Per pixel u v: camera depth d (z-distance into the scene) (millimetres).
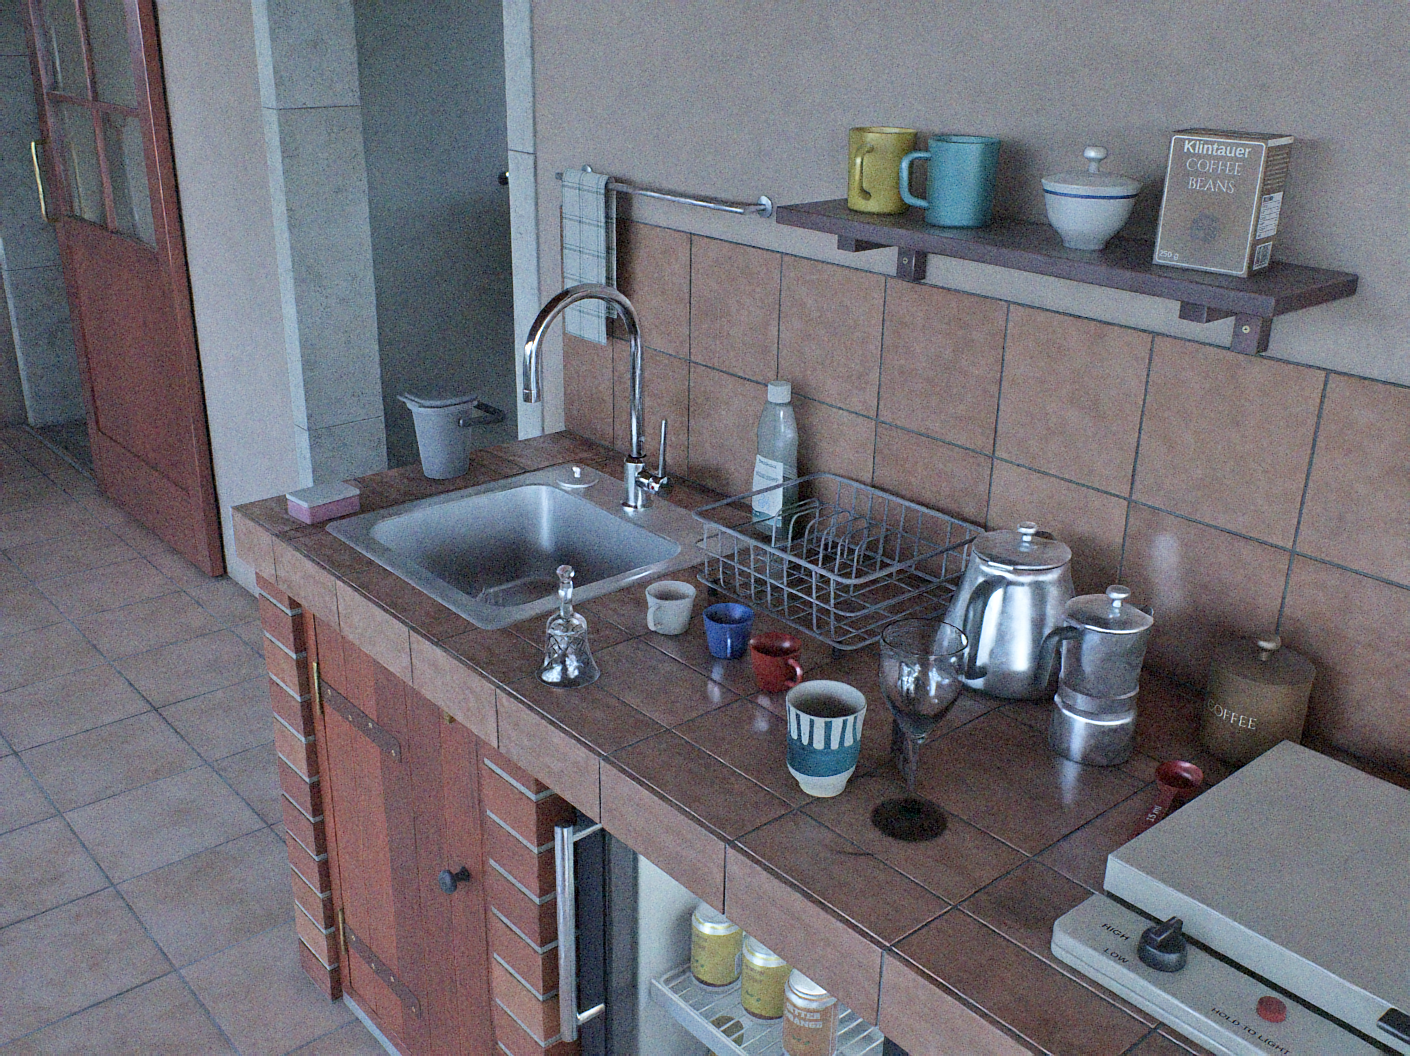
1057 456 1665
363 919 2206
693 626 1731
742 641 1633
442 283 3943
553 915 1703
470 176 3899
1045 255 1422
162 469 4173
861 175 1606
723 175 2014
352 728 2052
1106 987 1113
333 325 3319
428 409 2156
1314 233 1373
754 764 1427
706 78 1993
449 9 3706
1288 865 1165
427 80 3725
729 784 1391
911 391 1821
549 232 2387
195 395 3830
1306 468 1428
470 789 1792
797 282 1936
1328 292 1313
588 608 1776
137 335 4057
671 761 1430
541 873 1667
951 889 1234
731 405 2109
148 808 2921
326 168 3189
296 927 2563
